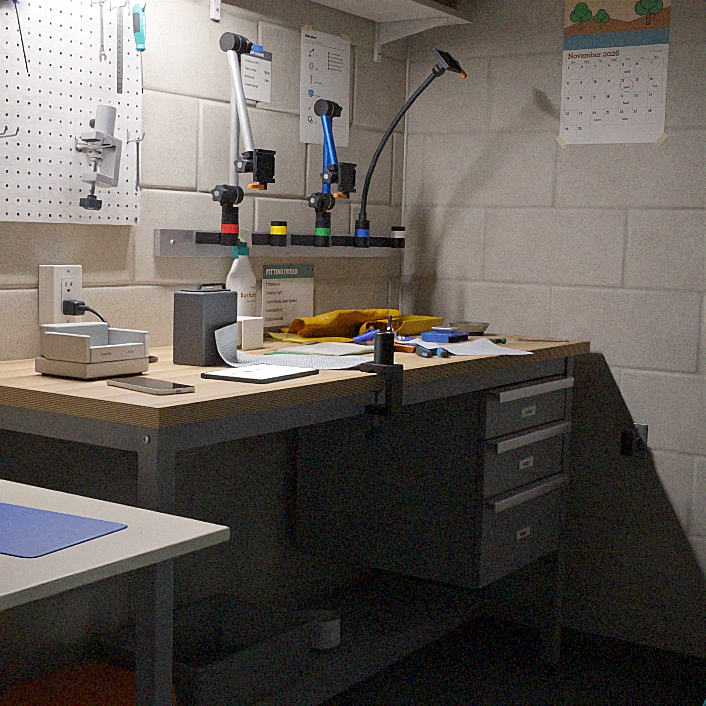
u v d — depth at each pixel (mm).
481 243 3169
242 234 2580
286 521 2946
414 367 2244
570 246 3026
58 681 2154
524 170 3084
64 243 2254
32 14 2115
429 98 3228
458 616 3019
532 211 3079
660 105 2869
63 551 1327
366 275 3165
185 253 2520
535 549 2861
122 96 2319
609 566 3029
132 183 2361
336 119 2987
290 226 2860
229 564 2763
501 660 3125
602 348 2997
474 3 3132
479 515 2604
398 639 2765
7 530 1408
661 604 2954
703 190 2826
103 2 2219
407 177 3284
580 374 3034
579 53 2976
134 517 1494
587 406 3030
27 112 2123
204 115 2564
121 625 2471
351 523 2798
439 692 2892
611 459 3003
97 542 1370
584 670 3070
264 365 2130
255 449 2817
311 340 2673
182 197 2525
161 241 2454
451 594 3111
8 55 2078
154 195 2452
